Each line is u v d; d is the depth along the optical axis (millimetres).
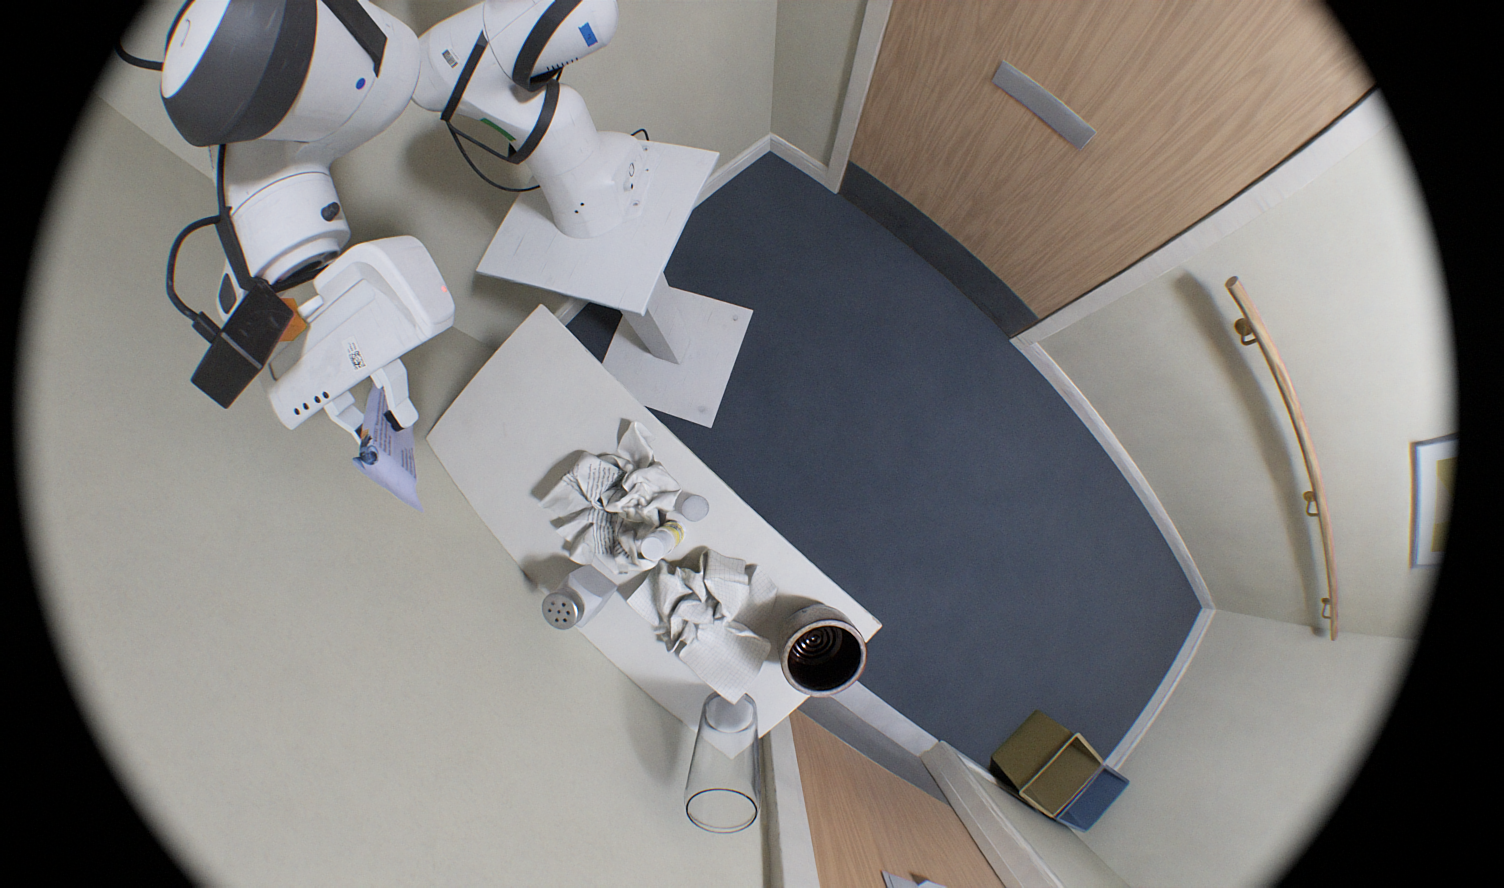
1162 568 1170
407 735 152
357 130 139
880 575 1247
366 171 481
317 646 143
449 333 906
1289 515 494
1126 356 936
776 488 1306
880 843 470
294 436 241
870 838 475
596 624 422
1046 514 1253
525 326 486
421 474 403
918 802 726
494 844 126
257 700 79
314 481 236
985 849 559
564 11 238
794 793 365
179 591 67
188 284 151
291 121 87
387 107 144
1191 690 854
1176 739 739
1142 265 683
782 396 1356
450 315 211
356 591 207
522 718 245
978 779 926
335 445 291
